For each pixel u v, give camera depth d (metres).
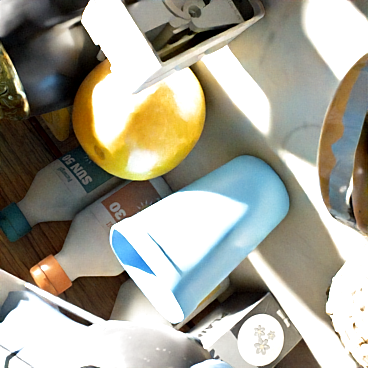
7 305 0.102
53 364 0.085
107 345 0.080
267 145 0.252
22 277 0.473
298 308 0.338
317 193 0.239
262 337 0.350
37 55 0.227
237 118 0.261
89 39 0.246
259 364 0.343
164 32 0.186
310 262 0.285
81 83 0.248
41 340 0.092
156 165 0.244
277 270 0.331
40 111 0.258
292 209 0.268
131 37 0.171
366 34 0.156
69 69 0.241
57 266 0.363
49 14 0.226
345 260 0.251
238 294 0.414
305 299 0.320
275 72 0.212
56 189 0.414
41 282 0.355
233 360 0.337
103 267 0.380
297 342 0.359
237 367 0.336
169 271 0.212
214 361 0.081
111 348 0.079
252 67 0.224
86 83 0.239
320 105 0.200
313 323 0.331
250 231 0.238
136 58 0.178
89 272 0.378
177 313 0.253
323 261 0.272
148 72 0.177
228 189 0.242
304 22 0.178
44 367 0.085
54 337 0.092
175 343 0.082
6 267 0.474
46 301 0.121
